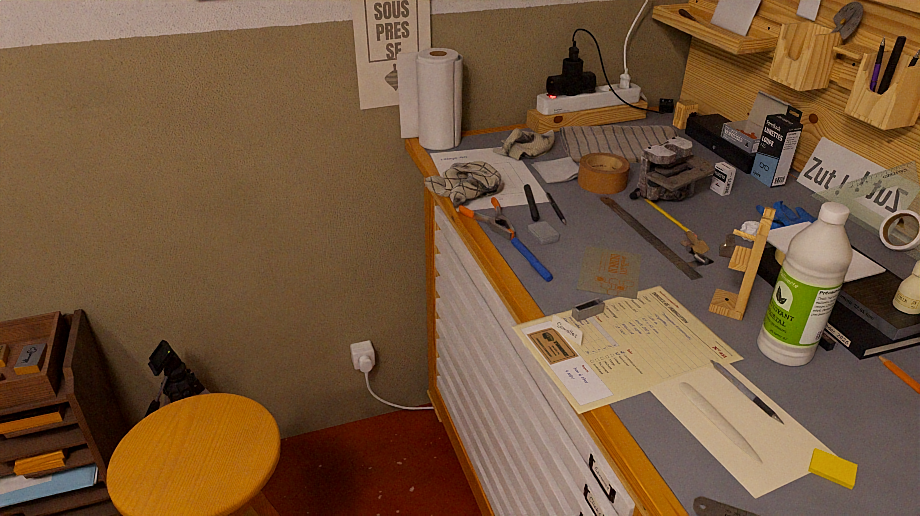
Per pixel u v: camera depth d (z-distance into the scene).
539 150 1.635
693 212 1.421
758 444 0.900
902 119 1.252
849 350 1.057
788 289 0.972
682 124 1.785
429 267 1.848
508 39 1.701
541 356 1.043
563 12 1.711
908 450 0.893
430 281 1.866
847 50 1.332
